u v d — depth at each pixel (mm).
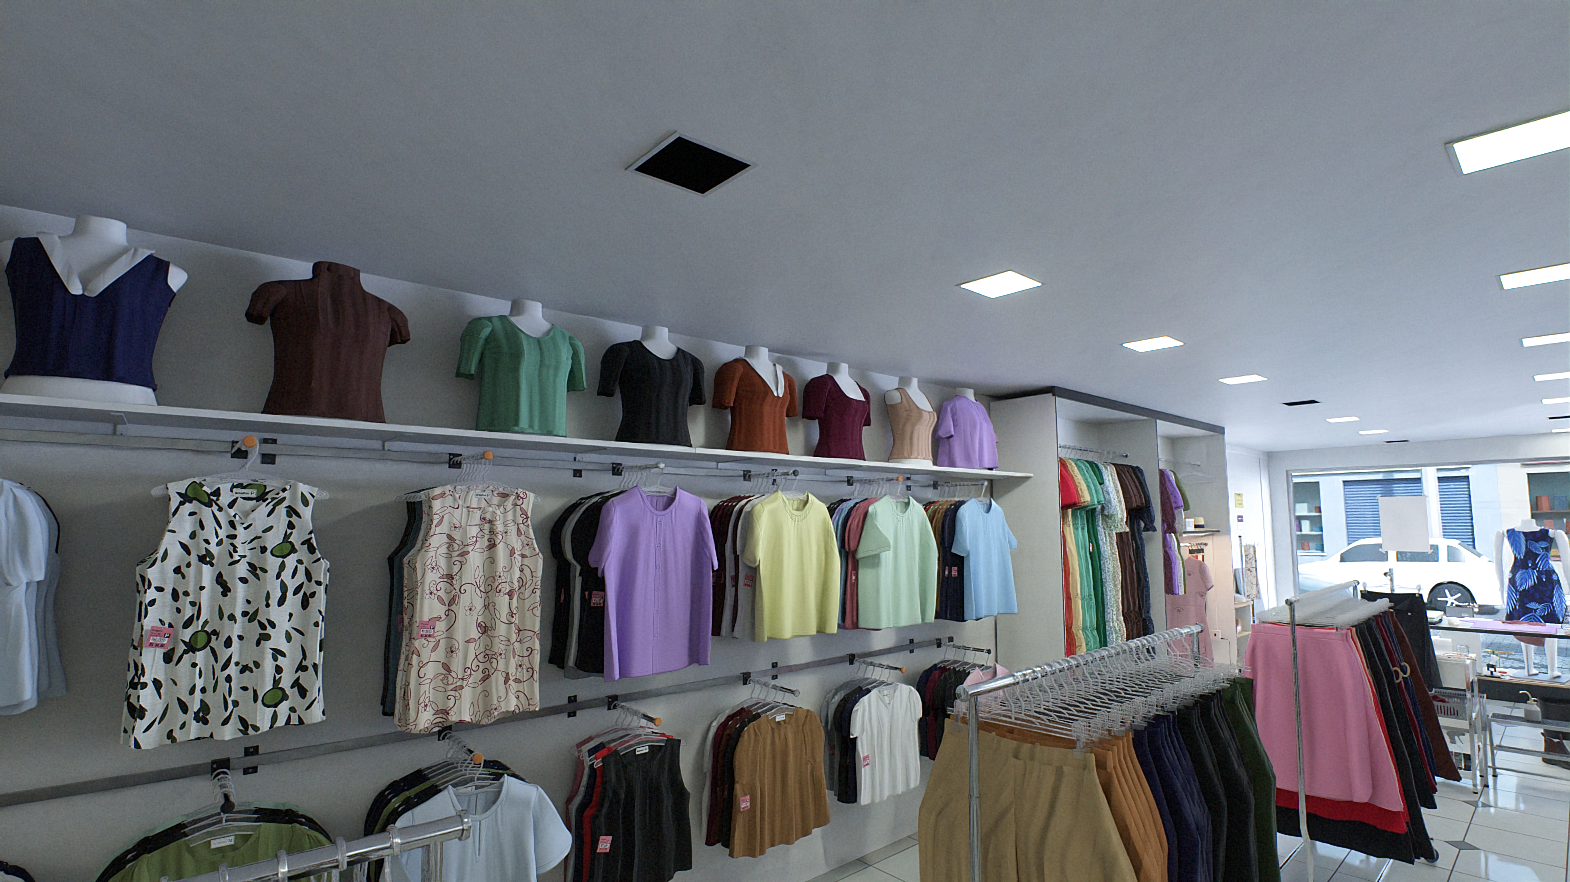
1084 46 1232
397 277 2404
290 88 1337
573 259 2253
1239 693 1975
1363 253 2182
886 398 3833
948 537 3843
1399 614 4589
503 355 2399
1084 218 1948
